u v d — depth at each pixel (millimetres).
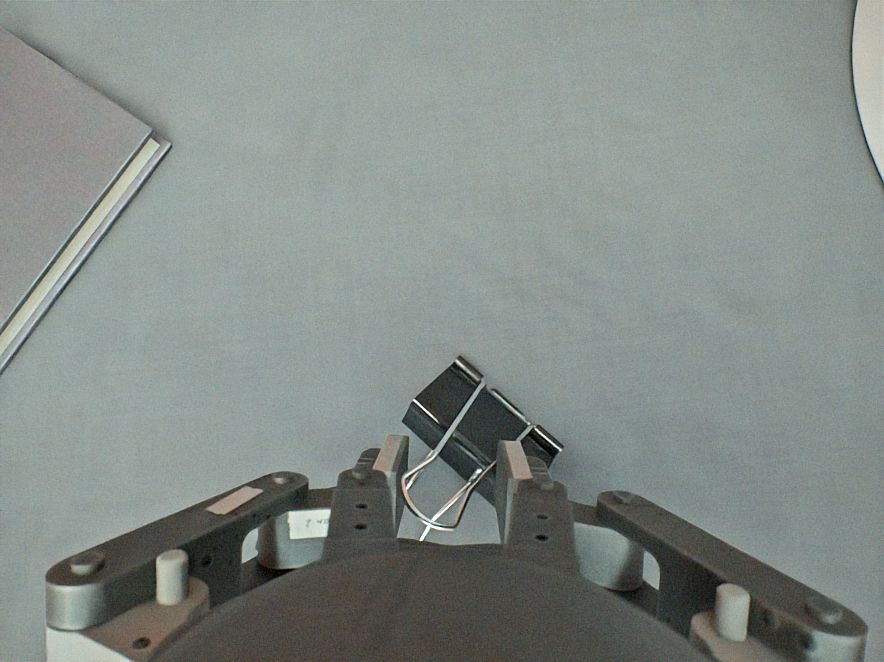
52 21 262
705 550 108
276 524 129
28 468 227
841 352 211
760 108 229
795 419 208
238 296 232
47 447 228
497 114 237
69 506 223
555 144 233
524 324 222
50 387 232
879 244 216
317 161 240
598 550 129
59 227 226
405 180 235
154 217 241
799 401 209
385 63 245
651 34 238
